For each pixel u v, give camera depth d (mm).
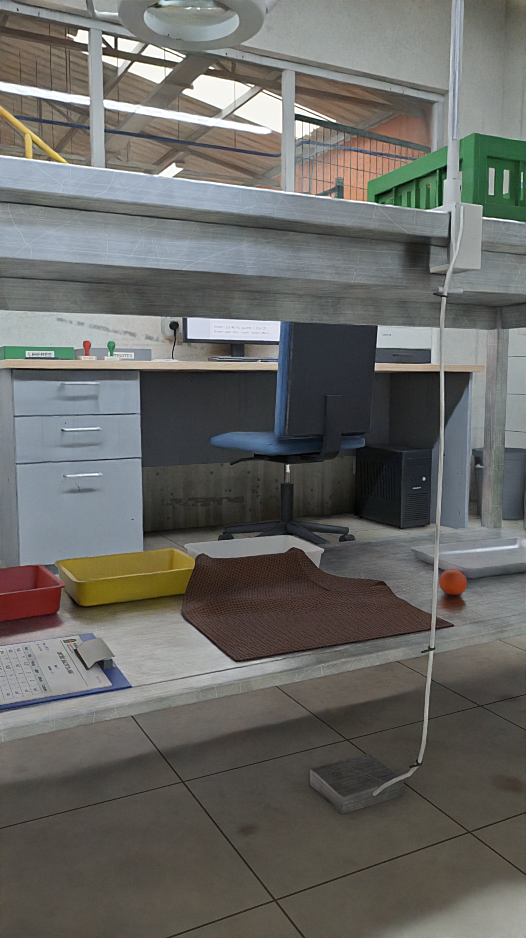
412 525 3468
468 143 1111
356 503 3749
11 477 2575
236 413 3469
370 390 2828
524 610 1307
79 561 1471
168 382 3305
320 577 1480
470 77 3948
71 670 1025
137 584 1356
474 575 1511
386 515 3532
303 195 928
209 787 1262
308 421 2685
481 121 4011
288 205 920
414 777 1294
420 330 3417
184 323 3161
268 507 3671
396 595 1398
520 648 1917
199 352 3425
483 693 1641
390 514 3504
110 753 1378
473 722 1502
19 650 1101
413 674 1748
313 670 1057
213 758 1359
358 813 1187
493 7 3968
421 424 3637
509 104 4017
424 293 1688
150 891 1005
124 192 828
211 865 1059
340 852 1089
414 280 1077
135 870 1049
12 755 1370
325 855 1082
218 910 969
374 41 3667
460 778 1291
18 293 1434
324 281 1020
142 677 1012
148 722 1502
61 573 1421
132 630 1202
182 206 860
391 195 1317
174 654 1097
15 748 1396
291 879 1030
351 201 960
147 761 1349
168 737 1439
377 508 3593
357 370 2773
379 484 3568
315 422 2704
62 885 1017
